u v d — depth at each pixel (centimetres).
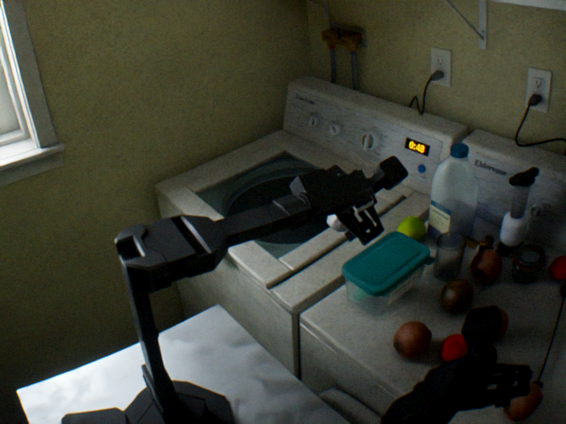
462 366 36.8
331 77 168.2
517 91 107.4
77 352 150.9
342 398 76.4
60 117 139.4
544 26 97.3
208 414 63.3
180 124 158.6
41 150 135.0
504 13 107.3
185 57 156.4
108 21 142.9
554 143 98.3
